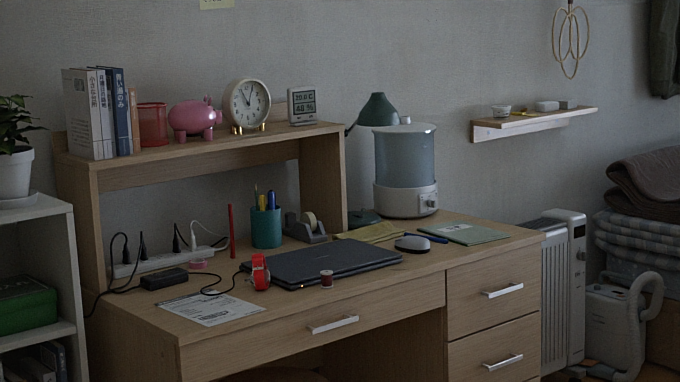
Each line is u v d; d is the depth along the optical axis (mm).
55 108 2328
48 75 2306
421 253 2458
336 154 2616
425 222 2770
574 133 3549
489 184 3306
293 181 2794
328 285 2213
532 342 2664
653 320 3525
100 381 2298
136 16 2424
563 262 3267
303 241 2611
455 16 3099
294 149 2731
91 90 2164
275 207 2599
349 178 2921
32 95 2289
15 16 2239
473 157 3239
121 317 2151
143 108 2320
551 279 3238
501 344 2585
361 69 2891
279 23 2689
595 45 3553
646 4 3708
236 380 2441
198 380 2008
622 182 3497
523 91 3347
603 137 3658
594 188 3668
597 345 3523
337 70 2837
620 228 3500
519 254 2579
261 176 2723
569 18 3342
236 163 2618
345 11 2825
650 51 3695
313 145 2688
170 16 2481
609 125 3671
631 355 3353
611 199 3539
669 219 3369
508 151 3342
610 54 3614
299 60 2748
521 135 3372
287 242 2614
